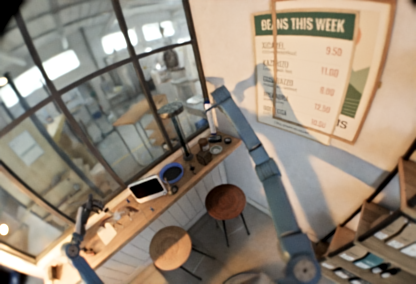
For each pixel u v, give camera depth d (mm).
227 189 1236
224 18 699
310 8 414
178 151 1204
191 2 737
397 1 196
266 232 1567
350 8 321
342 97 553
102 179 2441
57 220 1975
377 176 604
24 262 453
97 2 2484
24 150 1035
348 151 679
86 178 1764
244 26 666
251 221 1700
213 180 1727
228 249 1497
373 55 367
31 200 1164
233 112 667
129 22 5028
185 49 4471
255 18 588
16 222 1859
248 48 742
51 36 2832
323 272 1019
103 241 720
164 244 954
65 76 4197
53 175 1381
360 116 537
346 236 888
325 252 1147
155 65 6935
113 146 3543
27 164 1092
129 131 3990
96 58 4818
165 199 913
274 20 539
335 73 516
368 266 626
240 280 1041
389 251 457
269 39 621
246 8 589
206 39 876
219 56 905
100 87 5372
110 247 692
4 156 856
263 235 1548
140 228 782
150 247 939
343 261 767
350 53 424
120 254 1081
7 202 1971
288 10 474
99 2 2537
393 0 199
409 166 408
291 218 497
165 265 838
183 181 1003
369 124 528
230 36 758
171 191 921
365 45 368
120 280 1170
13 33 1359
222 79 1018
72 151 2358
